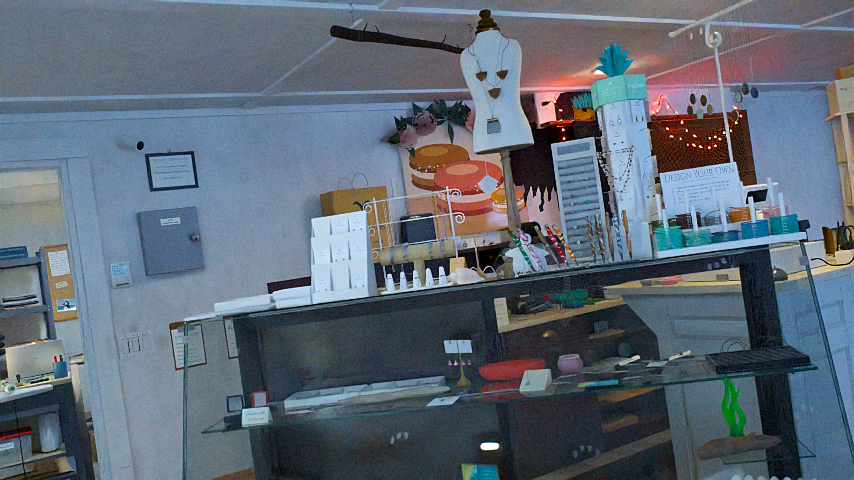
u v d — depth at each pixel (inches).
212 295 146.91
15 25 88.96
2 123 130.08
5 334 248.77
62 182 135.72
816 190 253.27
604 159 182.66
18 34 92.12
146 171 142.30
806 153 251.92
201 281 146.03
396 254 87.95
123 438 136.06
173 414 141.50
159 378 140.70
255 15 97.63
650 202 88.52
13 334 249.95
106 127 139.23
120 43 101.12
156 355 140.73
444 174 175.35
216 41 106.28
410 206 169.98
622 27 128.82
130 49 104.32
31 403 180.81
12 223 252.25
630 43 144.92
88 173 136.40
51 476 184.14
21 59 101.88
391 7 100.57
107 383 135.39
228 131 151.01
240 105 150.32
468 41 126.08
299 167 158.26
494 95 89.28
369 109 166.99
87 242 135.44
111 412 135.36
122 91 126.33
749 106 238.05
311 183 159.38
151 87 126.43
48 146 133.36
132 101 131.46
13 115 130.82
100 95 126.88
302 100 154.01
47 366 194.65
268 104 153.16
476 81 90.33
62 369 185.78
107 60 107.86
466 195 178.10
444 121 175.17
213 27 100.02
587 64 158.87
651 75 182.83
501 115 90.02
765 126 241.52
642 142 89.09
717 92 214.51
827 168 257.55
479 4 106.62
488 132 89.68
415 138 169.56
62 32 93.64
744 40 157.35
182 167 145.43
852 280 125.13
